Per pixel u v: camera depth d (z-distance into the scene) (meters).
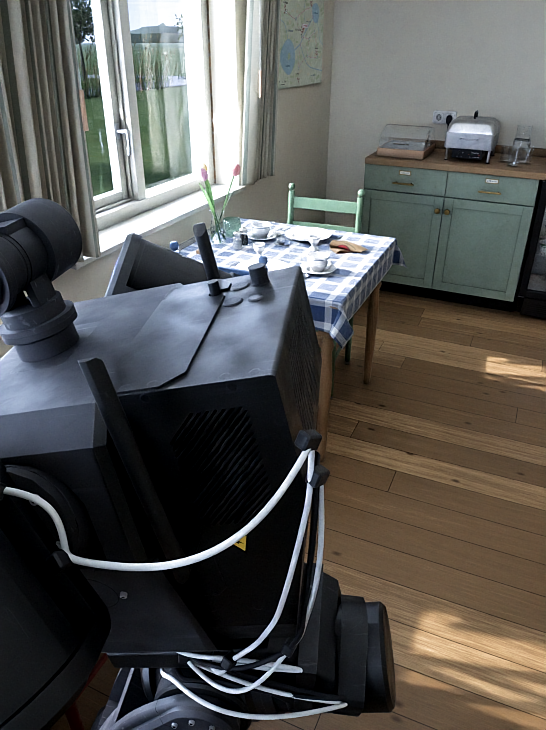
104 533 0.391
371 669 0.581
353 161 4.218
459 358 3.190
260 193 3.361
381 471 2.361
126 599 0.453
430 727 1.470
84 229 1.982
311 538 0.422
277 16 2.802
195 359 0.400
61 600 0.351
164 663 0.583
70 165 1.818
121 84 2.358
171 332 0.449
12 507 0.351
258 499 0.408
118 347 0.448
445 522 2.110
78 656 0.305
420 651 1.660
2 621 0.285
